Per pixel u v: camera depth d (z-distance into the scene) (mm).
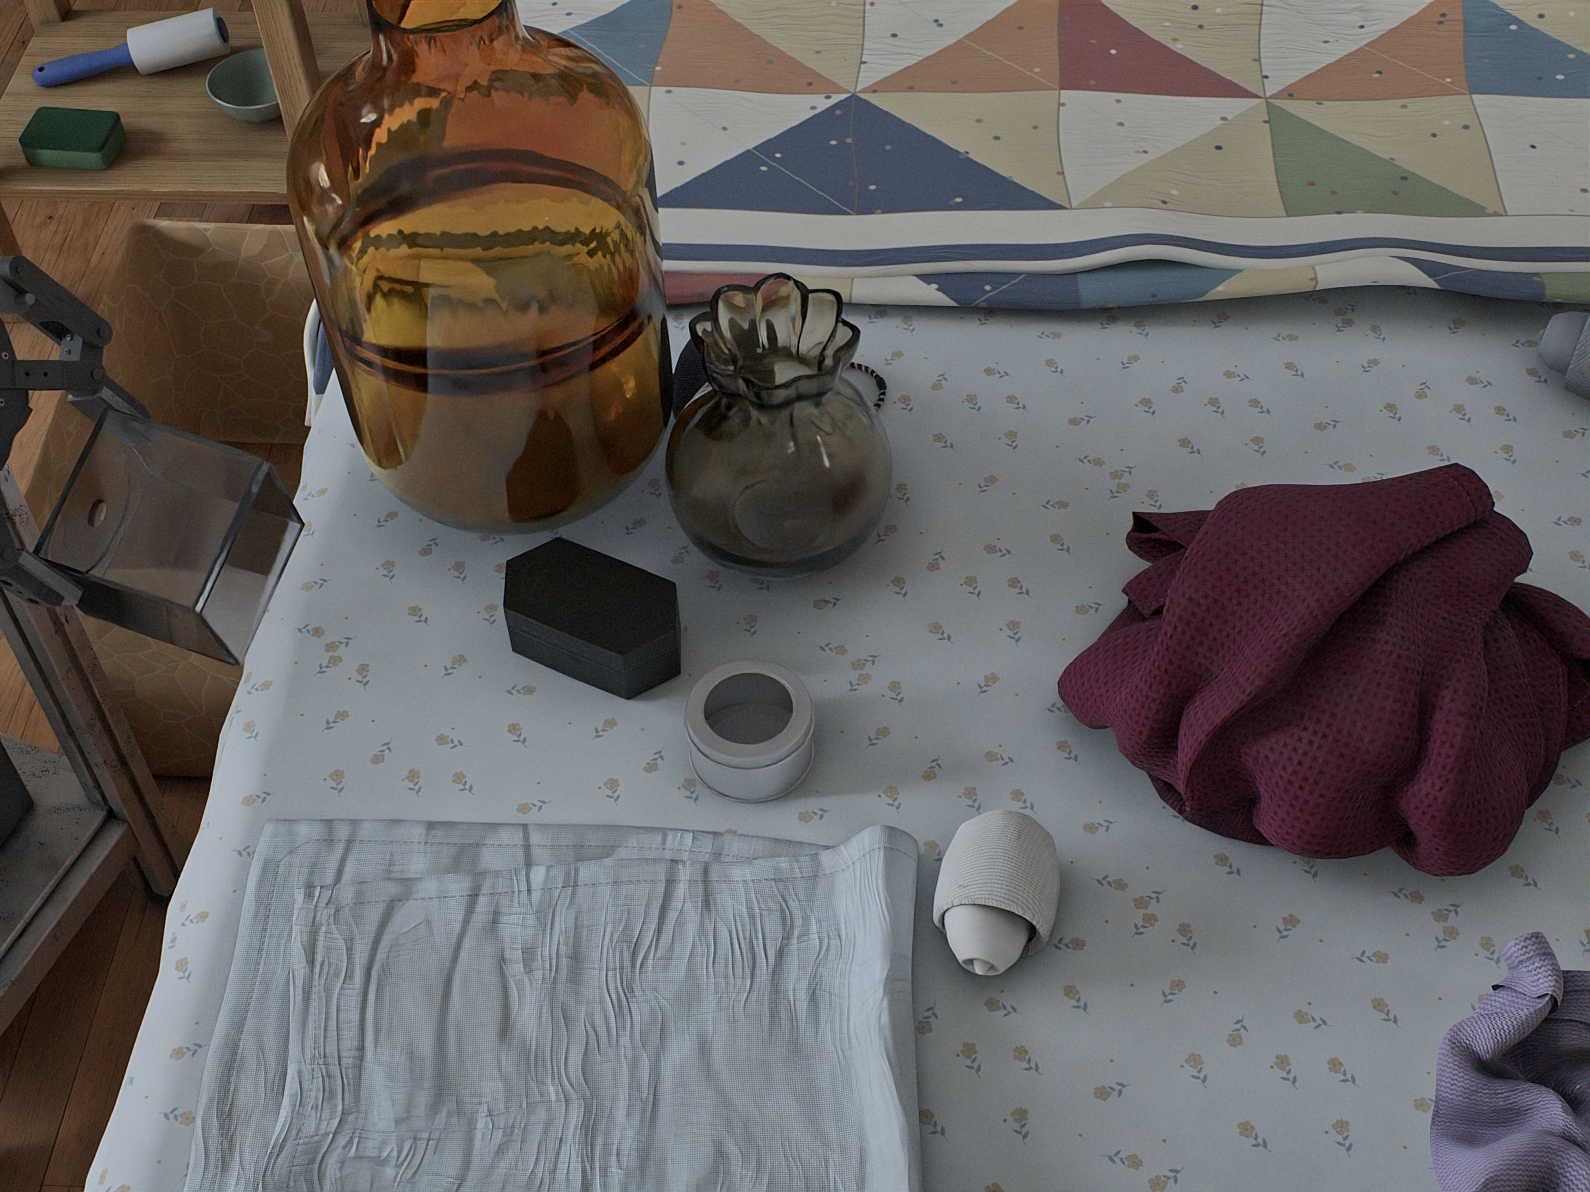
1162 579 1194
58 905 1667
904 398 1367
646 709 1205
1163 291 1395
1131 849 1132
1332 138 1501
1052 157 1496
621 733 1194
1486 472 1310
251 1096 1048
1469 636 1125
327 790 1174
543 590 1208
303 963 1094
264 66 2287
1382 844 1082
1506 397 1350
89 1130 1688
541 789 1168
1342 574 1121
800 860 1124
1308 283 1380
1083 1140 1023
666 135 1526
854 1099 1031
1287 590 1125
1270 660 1093
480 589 1267
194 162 2215
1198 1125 1025
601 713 1203
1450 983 1074
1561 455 1318
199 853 1160
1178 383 1366
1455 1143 867
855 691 1210
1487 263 1389
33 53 2354
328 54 2337
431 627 1248
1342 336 1392
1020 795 1155
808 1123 1027
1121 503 1299
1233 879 1118
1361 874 1118
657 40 1603
